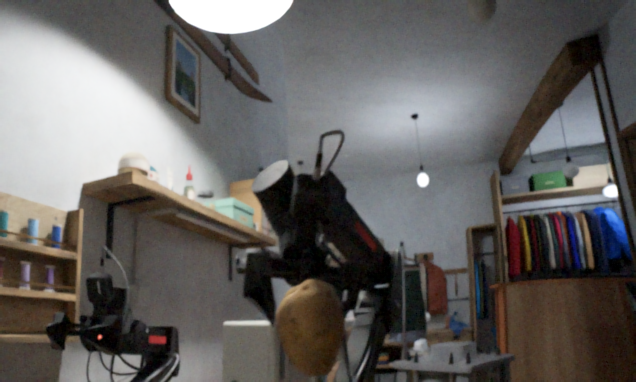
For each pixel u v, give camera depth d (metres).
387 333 0.674
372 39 2.787
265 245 1.838
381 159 5.144
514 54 2.627
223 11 1.151
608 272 3.906
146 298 1.245
